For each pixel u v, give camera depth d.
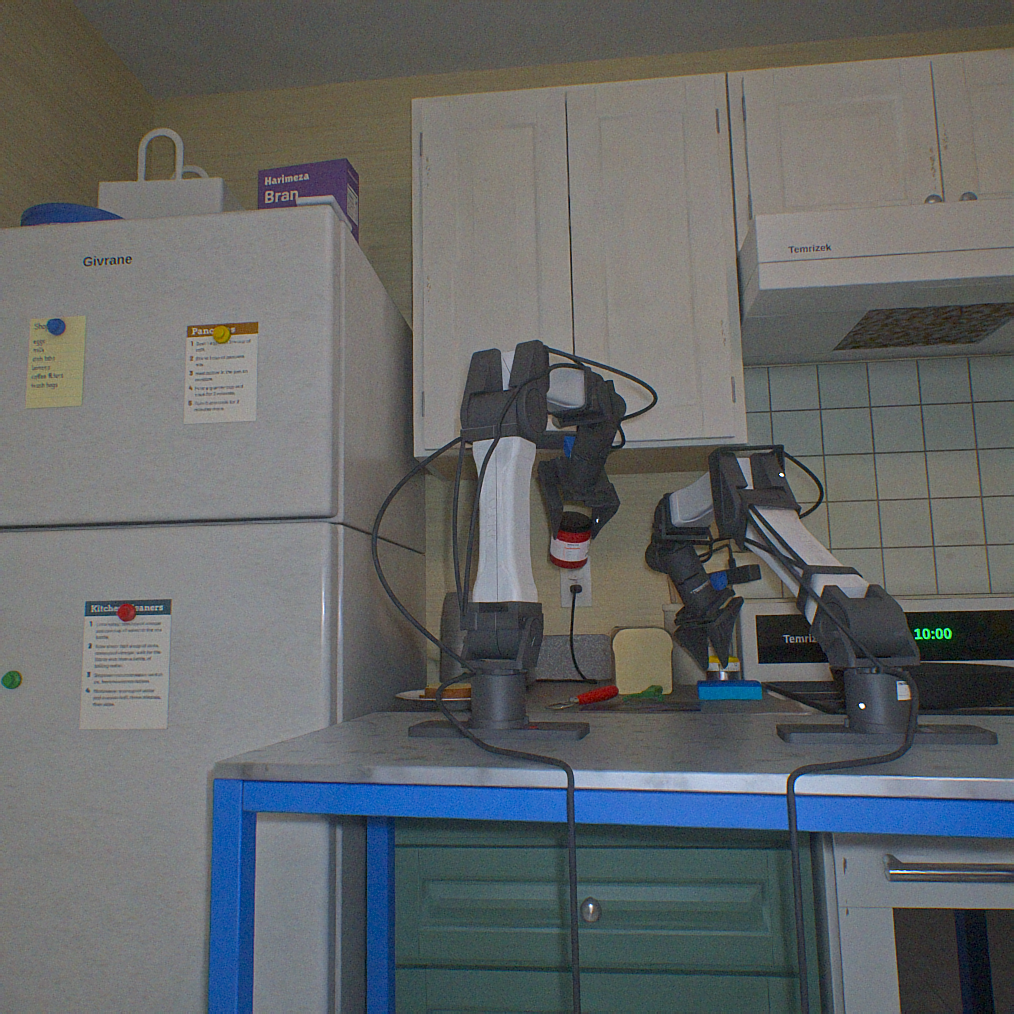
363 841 1.266
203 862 1.106
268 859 1.098
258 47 1.917
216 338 1.194
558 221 1.605
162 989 1.090
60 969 1.107
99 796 1.133
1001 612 1.640
